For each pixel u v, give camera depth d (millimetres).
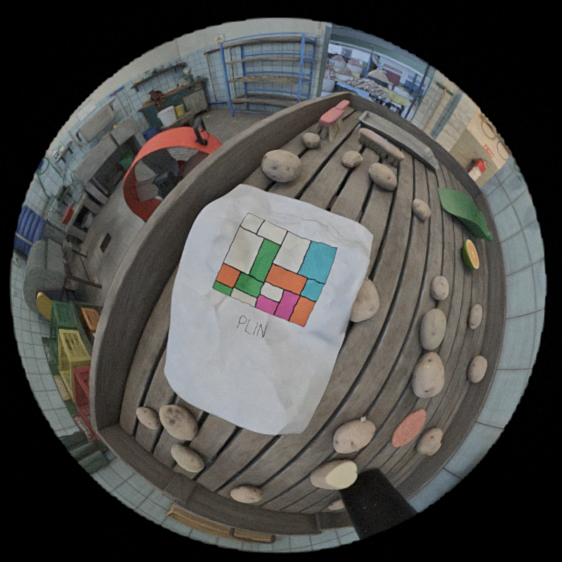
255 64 717
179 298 182
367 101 313
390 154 257
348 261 186
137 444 144
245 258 198
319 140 263
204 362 163
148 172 1346
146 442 155
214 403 151
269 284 202
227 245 183
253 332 194
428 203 280
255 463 164
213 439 173
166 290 221
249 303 205
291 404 160
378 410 184
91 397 101
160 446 157
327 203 253
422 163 311
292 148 285
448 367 190
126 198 593
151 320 211
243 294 206
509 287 126
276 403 153
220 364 166
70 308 545
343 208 251
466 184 300
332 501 119
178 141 461
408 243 251
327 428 181
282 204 244
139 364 195
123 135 810
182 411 163
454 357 194
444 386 181
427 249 249
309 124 312
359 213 275
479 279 231
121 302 151
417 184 280
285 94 1220
